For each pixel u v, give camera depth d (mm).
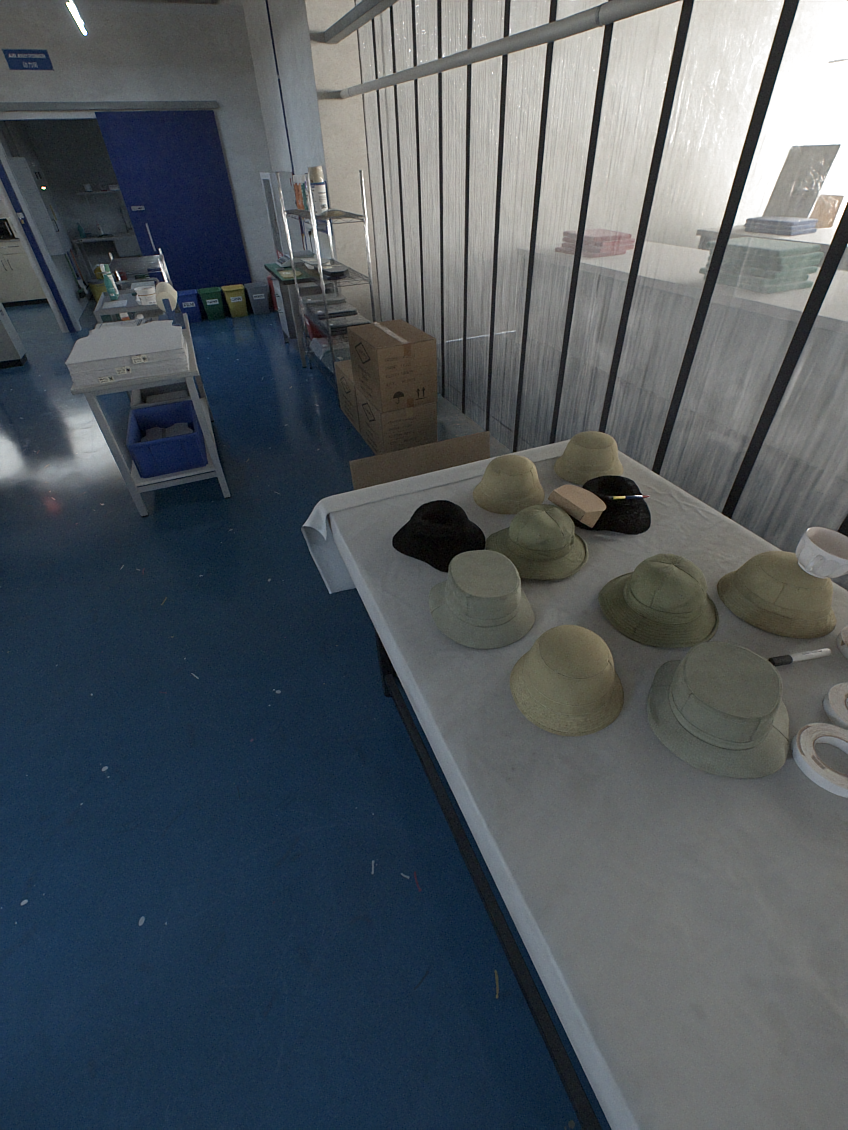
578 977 686
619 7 1697
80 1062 1218
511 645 1155
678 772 909
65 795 1742
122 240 8184
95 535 2978
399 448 3453
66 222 8214
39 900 1493
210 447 3028
